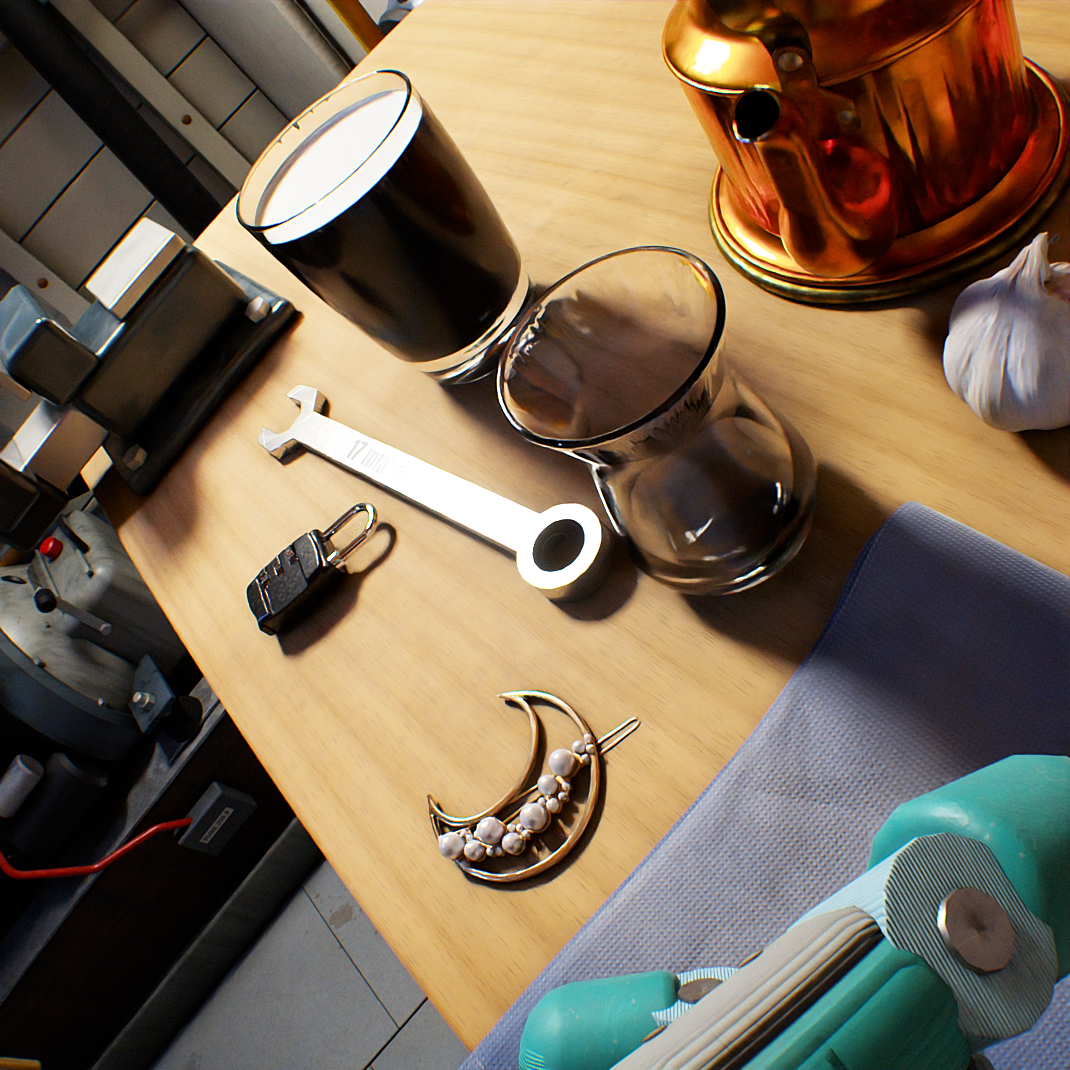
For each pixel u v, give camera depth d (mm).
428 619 326
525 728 283
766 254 317
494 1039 229
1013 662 206
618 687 273
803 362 298
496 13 561
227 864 1430
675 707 261
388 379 411
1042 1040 169
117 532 474
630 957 223
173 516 450
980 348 225
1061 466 235
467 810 278
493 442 355
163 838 1326
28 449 467
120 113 1289
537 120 462
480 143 480
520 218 423
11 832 1198
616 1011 99
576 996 103
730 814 229
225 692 363
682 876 227
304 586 349
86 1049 1399
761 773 230
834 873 210
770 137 213
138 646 1325
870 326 291
